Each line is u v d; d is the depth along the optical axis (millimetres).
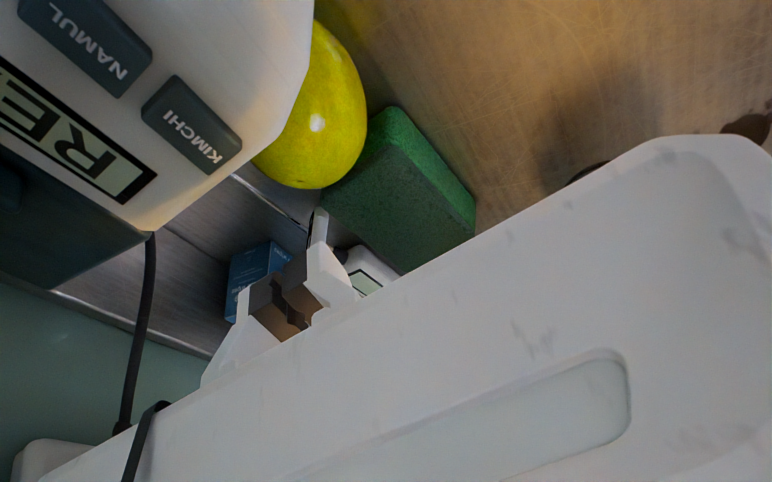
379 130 239
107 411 333
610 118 239
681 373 55
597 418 62
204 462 98
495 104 235
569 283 69
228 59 130
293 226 340
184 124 140
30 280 231
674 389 54
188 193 169
